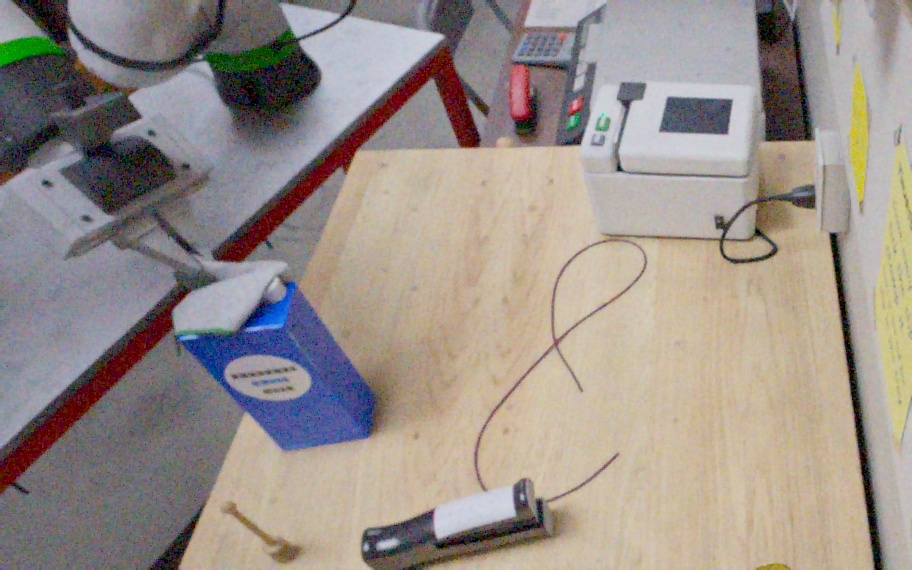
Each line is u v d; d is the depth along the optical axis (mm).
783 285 1074
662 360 987
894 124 583
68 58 707
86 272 1065
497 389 950
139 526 1768
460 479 874
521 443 906
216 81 1280
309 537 826
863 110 722
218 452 1891
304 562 809
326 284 1040
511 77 1498
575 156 1221
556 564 819
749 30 1426
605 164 1018
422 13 1662
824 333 1025
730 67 1352
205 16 1129
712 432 926
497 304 1032
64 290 1045
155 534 1759
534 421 924
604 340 1003
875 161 677
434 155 1208
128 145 706
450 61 1483
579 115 1326
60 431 962
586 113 1322
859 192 773
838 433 932
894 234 595
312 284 1039
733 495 877
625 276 1072
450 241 1098
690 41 1396
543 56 1619
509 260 1081
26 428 923
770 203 1174
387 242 1091
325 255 1071
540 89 1576
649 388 960
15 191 658
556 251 1095
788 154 1247
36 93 663
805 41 1586
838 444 923
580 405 941
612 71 1330
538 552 826
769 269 1091
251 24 1214
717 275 1080
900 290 582
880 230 668
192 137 1245
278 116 1287
